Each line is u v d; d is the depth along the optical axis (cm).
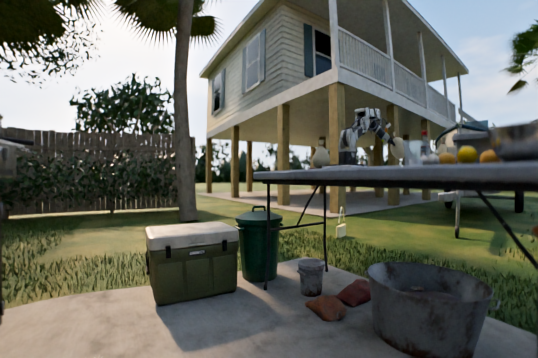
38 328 113.0
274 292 187.6
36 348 99.5
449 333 92.2
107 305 143.6
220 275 177.5
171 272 157.0
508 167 60.5
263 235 203.2
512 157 66.9
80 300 144.3
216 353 113.4
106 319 127.6
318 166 160.0
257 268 204.9
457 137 100.8
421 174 86.2
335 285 197.9
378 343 118.3
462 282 116.9
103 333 114.3
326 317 144.9
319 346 120.7
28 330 111.6
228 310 158.0
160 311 147.7
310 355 113.8
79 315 127.1
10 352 98.1
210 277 173.6
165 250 154.9
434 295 111.0
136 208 631.2
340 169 121.5
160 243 152.5
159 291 152.5
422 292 116.3
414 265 142.7
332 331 133.8
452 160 99.8
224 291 180.3
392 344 112.6
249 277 207.3
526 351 97.2
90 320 123.8
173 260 158.1
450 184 80.8
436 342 95.2
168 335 123.3
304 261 188.9
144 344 111.9
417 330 100.7
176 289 159.1
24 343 102.9
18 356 95.6
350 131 136.2
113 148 587.9
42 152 489.5
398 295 107.9
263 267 205.4
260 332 134.3
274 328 138.7
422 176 85.9
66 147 516.3
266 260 206.3
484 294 100.0
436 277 132.1
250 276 206.7
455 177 75.0
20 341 104.2
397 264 147.5
